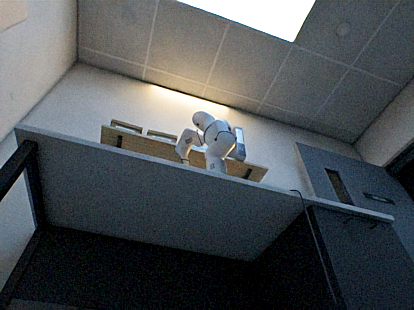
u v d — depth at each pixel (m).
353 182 2.143
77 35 2.270
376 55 2.320
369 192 2.112
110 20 2.183
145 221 1.159
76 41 2.294
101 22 2.195
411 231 1.916
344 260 0.888
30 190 0.976
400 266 0.951
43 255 1.097
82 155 0.901
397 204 2.116
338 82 2.501
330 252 0.894
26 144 0.843
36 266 1.059
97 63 2.438
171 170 0.939
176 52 2.353
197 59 2.392
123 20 2.181
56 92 2.018
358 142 2.919
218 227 1.176
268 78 2.498
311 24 2.164
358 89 2.546
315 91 2.574
